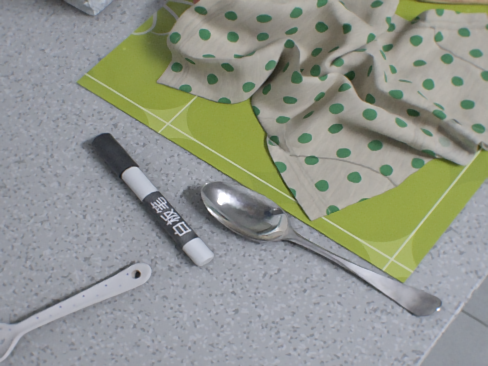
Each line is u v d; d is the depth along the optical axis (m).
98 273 0.487
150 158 0.528
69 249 0.497
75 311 0.475
